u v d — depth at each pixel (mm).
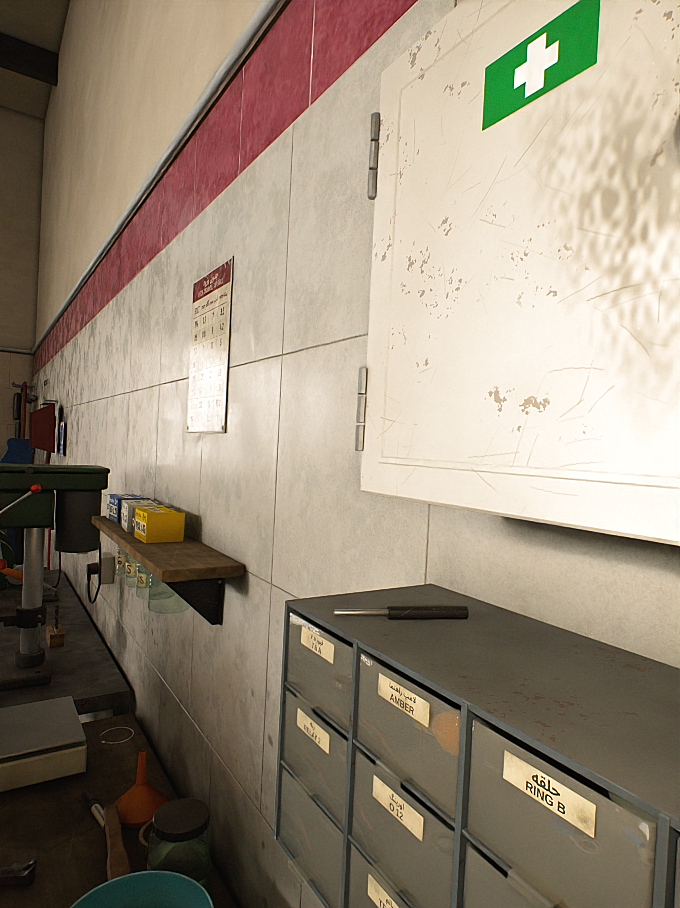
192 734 1086
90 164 2535
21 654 1506
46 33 3792
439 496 336
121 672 1617
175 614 1204
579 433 259
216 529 1016
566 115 270
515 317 292
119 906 736
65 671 1561
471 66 325
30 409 4868
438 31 351
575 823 230
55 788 1110
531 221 286
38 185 4844
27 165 4795
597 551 392
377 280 396
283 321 817
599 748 243
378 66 636
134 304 1637
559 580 417
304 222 772
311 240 754
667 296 227
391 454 376
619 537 379
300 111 794
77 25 3120
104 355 2015
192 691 1095
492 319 305
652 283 233
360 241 655
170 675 1219
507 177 300
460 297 326
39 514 1485
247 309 930
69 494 1528
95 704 1422
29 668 1502
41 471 1466
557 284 271
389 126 391
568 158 269
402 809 321
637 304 238
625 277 243
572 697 293
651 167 234
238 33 1040
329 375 703
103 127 2272
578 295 262
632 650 369
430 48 357
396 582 578
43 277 4425
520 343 289
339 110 704
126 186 1849
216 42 1143
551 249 275
